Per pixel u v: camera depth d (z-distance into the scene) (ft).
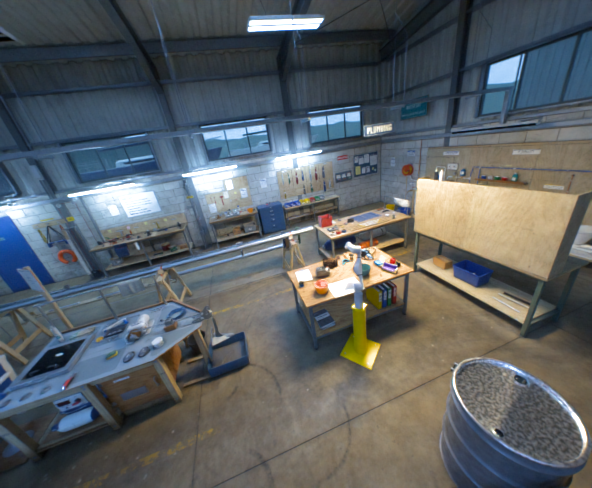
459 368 5.390
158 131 19.746
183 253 22.612
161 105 18.665
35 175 17.594
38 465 7.296
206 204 22.462
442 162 19.019
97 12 13.179
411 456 6.117
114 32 14.850
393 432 6.662
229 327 11.817
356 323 8.524
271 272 16.421
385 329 10.151
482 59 15.275
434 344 9.092
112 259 20.107
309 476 6.063
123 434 7.766
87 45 15.302
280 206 23.203
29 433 8.180
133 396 7.948
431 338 9.366
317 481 5.950
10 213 18.133
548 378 7.341
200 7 14.166
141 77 18.190
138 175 20.450
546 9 11.969
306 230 14.781
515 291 10.203
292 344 10.179
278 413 7.622
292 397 8.035
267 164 22.908
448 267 12.498
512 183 14.376
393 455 6.193
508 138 14.456
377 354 9.073
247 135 21.817
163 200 21.167
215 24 15.815
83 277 20.911
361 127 25.007
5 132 16.875
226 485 6.153
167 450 7.125
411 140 21.761
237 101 20.710
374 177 27.268
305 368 8.994
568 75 11.721
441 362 8.371
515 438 4.147
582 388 6.945
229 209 22.837
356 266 8.012
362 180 26.907
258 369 9.277
